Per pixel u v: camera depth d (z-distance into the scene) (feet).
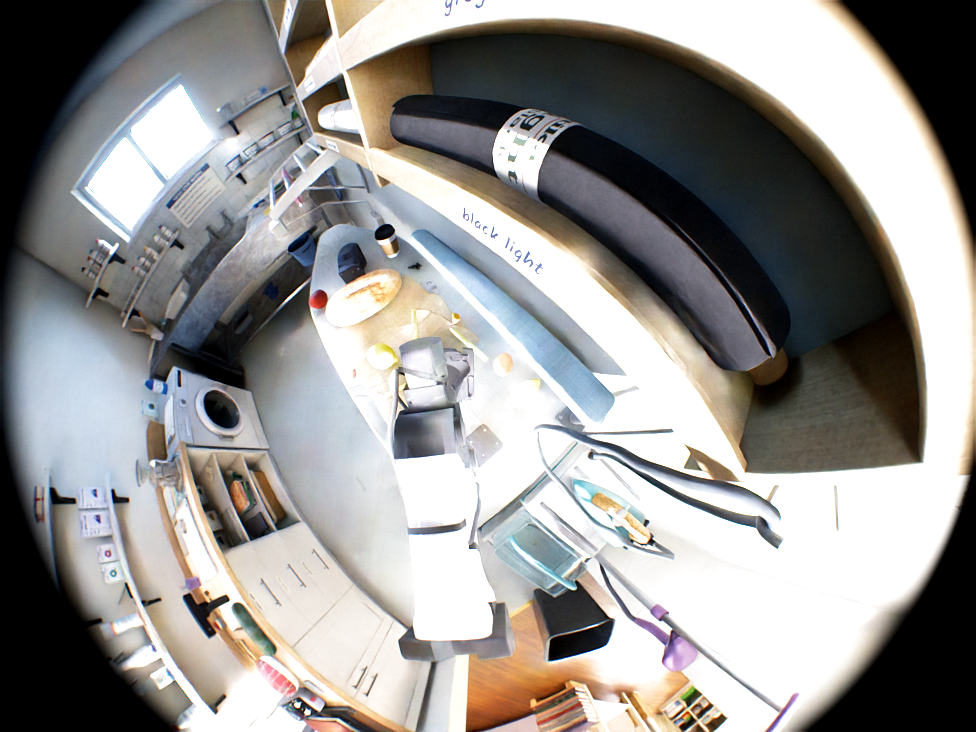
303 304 5.229
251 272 3.135
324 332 1.797
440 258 1.514
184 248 1.749
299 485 3.535
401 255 2.126
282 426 3.996
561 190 0.396
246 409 3.581
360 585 2.757
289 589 1.311
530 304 1.517
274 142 2.088
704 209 0.238
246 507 2.040
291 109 1.755
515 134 0.360
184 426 1.430
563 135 0.317
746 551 0.601
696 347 0.422
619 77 0.217
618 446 0.597
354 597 2.216
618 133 0.362
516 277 1.422
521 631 2.472
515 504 1.565
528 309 1.585
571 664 1.739
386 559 3.158
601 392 1.219
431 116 0.457
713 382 0.391
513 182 0.485
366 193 2.660
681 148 0.268
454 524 0.496
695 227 0.247
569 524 1.321
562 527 1.313
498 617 0.357
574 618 1.860
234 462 2.492
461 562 0.422
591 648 1.312
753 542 0.527
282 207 1.649
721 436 0.297
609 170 0.299
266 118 1.547
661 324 0.438
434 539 0.459
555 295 0.523
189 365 2.857
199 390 2.191
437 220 1.676
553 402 1.666
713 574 0.913
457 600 0.333
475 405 1.641
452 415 0.748
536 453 1.528
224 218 2.313
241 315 4.266
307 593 1.521
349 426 4.193
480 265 1.685
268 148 2.049
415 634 0.245
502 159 0.427
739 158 0.165
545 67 0.297
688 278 0.300
